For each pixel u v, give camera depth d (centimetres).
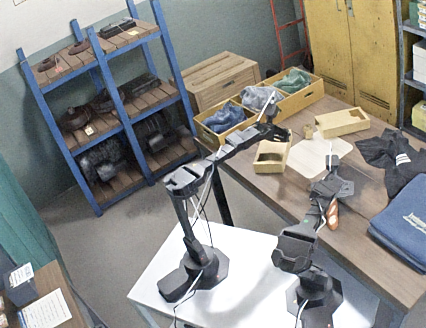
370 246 117.6
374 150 151.7
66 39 268.2
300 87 185.0
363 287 125.8
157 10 239.5
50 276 128.5
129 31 253.0
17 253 140.3
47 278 127.9
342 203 135.3
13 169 288.1
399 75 245.6
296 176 152.3
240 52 356.8
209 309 135.7
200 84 299.1
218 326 129.1
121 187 287.9
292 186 148.5
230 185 280.2
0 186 171.1
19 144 282.8
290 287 133.9
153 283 150.7
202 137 186.4
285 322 124.0
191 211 268.8
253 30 353.0
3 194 170.9
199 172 126.6
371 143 155.7
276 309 129.1
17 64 254.9
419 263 101.7
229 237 160.9
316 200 108.4
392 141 147.1
